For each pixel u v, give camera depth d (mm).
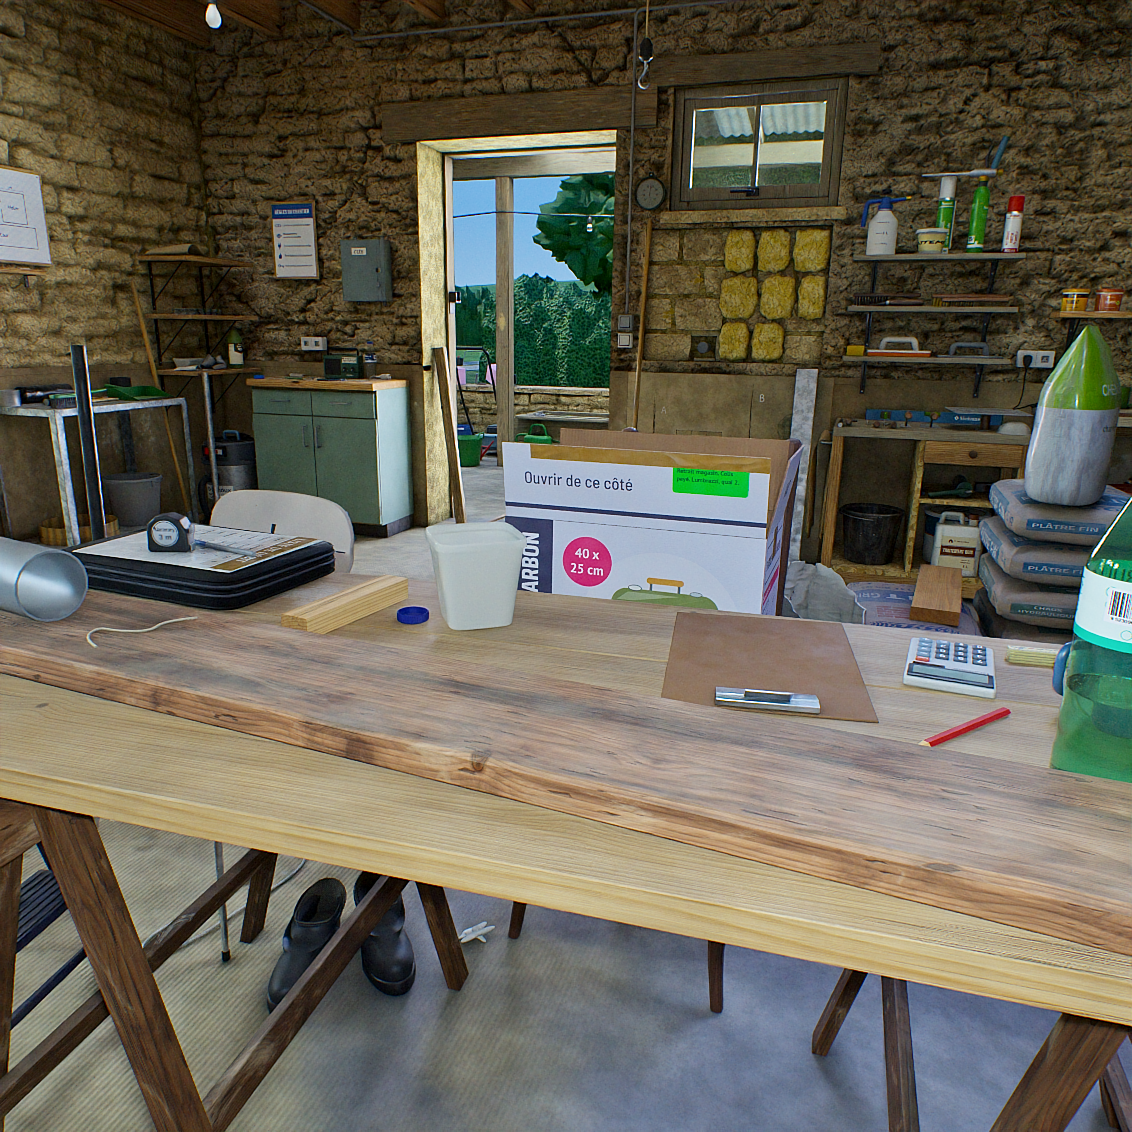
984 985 577
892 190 3977
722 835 668
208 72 4880
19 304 4052
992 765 743
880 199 3857
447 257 5007
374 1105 1329
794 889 635
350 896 1811
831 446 4191
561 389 8193
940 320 4026
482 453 7740
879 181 3974
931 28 3750
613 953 1658
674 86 4120
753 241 4188
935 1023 1499
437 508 5240
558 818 723
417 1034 1462
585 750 762
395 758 785
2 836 838
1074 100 3656
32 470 4182
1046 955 571
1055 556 2346
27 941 1374
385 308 4899
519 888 664
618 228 4375
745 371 4344
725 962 1637
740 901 621
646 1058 1420
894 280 4055
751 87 4034
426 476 5065
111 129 4438
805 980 1595
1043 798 692
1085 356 2171
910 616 2482
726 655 1082
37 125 4054
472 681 907
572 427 7405
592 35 4190
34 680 976
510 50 4342
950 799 689
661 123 4193
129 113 4522
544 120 4338
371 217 4791
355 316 4967
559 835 699
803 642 1131
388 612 1237
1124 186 3689
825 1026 1412
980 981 577
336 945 1288
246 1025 1477
